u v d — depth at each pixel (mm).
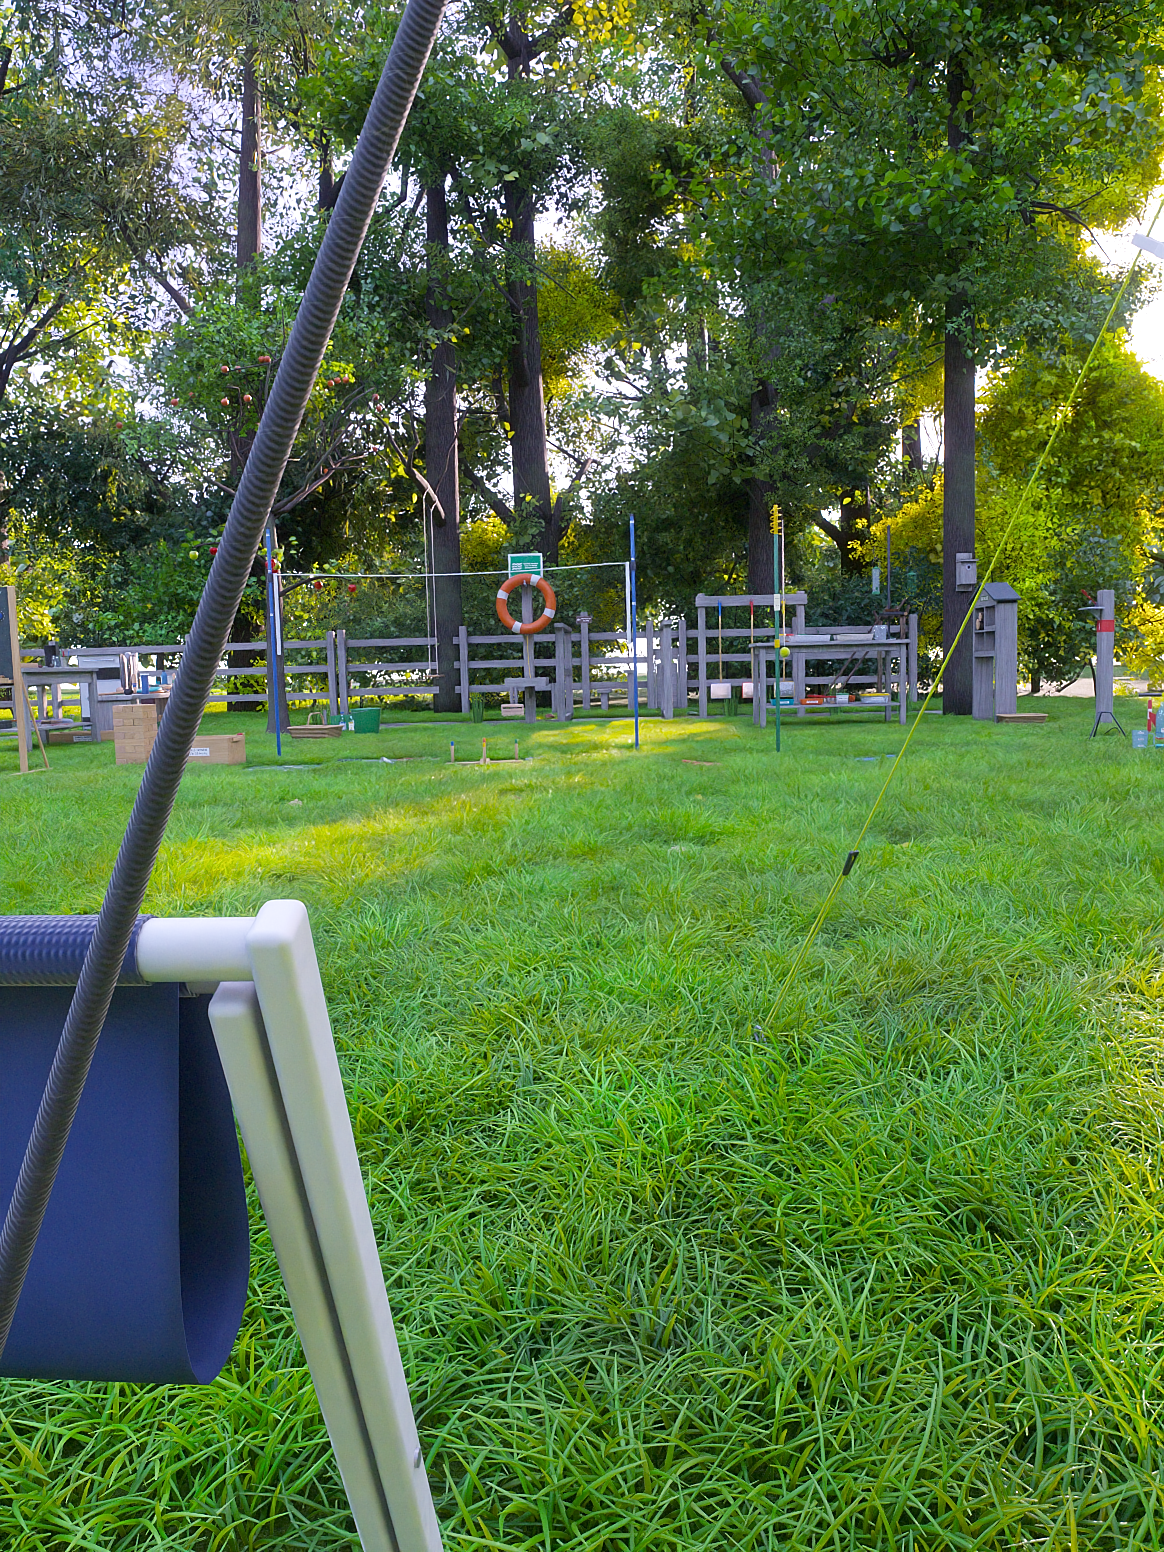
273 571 9539
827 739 7286
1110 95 7316
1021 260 8564
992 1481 672
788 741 7190
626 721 10291
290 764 6829
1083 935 2037
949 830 3273
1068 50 8476
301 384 247
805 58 8526
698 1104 1364
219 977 301
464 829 3635
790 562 17152
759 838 3225
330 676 13597
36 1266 315
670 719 10620
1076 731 7459
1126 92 8348
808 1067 1382
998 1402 790
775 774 4996
